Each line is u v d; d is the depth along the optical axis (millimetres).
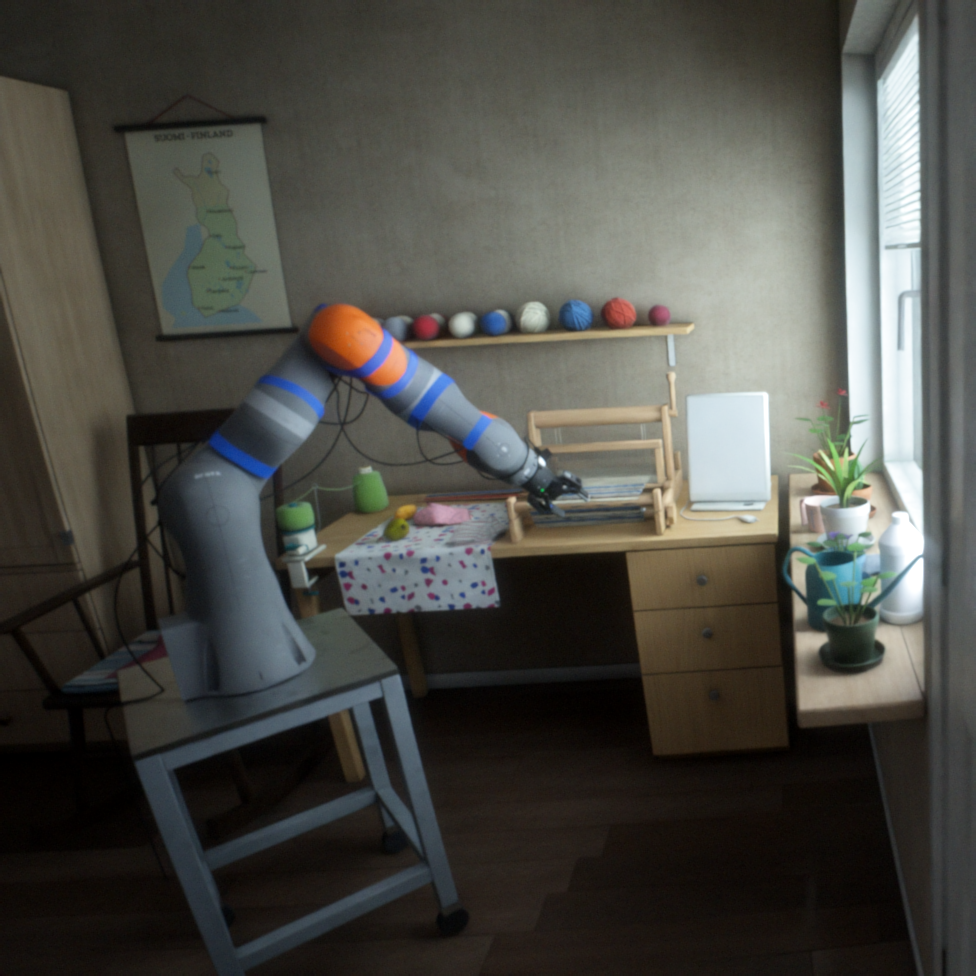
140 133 2239
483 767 2433
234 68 2245
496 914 1853
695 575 2298
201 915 1372
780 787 2383
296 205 2387
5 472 2091
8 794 2164
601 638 2953
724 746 2459
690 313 2698
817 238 2699
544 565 2844
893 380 2703
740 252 2671
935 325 1144
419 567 2153
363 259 2468
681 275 2659
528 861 2040
